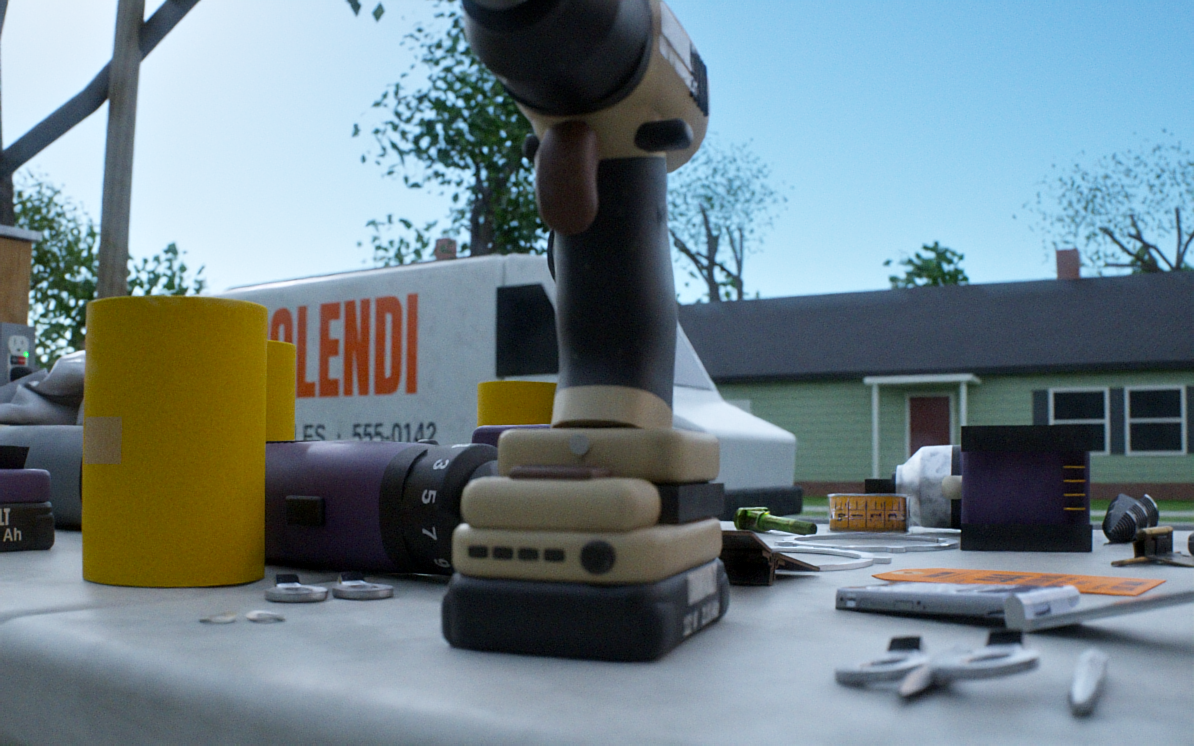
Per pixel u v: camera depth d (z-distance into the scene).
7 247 1.490
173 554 0.402
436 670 0.254
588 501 0.268
